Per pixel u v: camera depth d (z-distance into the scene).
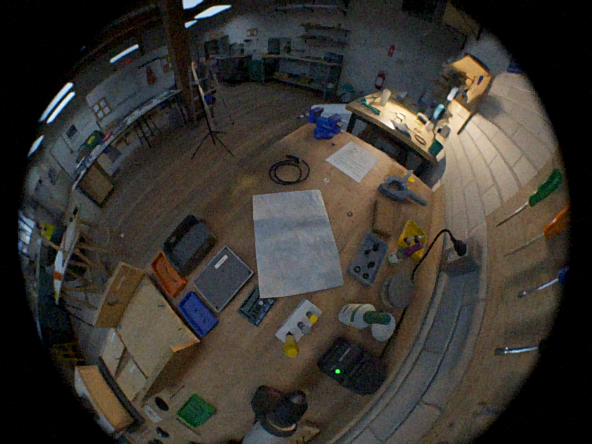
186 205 1.433
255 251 0.380
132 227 1.264
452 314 0.203
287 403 0.117
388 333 0.293
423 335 0.247
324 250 0.386
